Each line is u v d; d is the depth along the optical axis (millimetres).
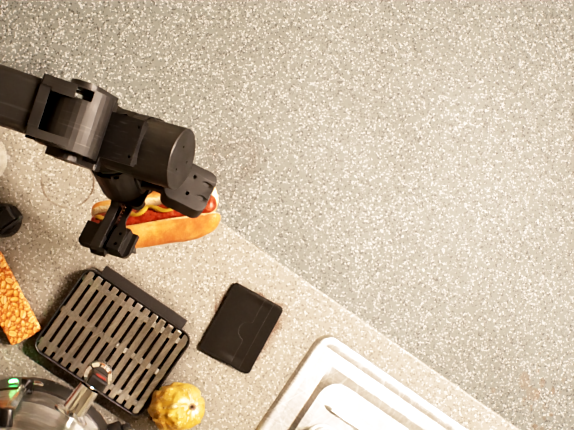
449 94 2397
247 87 2346
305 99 2360
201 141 2332
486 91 2407
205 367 1417
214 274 1420
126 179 1083
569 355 2420
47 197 1397
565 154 2426
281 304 1429
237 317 1417
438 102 2394
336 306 1438
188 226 1187
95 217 1198
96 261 1403
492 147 2407
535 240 2415
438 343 2386
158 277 1412
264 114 2349
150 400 1388
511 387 2403
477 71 2405
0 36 2287
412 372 1449
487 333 2399
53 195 1398
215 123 2336
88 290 1382
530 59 2420
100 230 1112
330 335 1436
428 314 2384
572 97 2430
